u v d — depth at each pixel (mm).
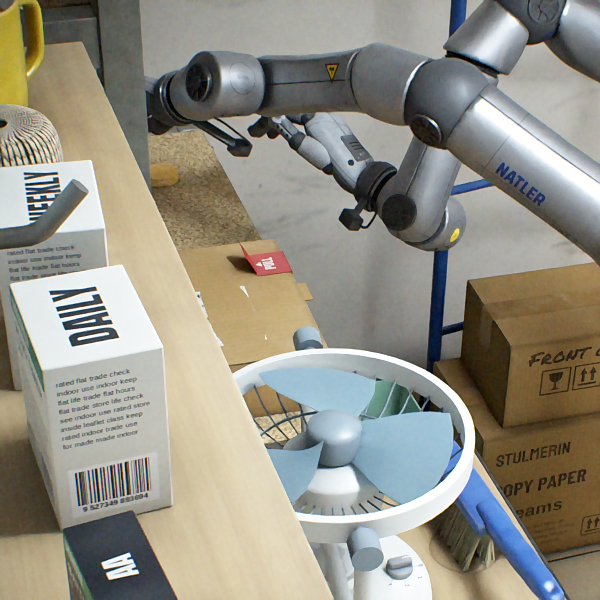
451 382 2603
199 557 692
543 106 2698
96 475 692
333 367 1363
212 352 828
